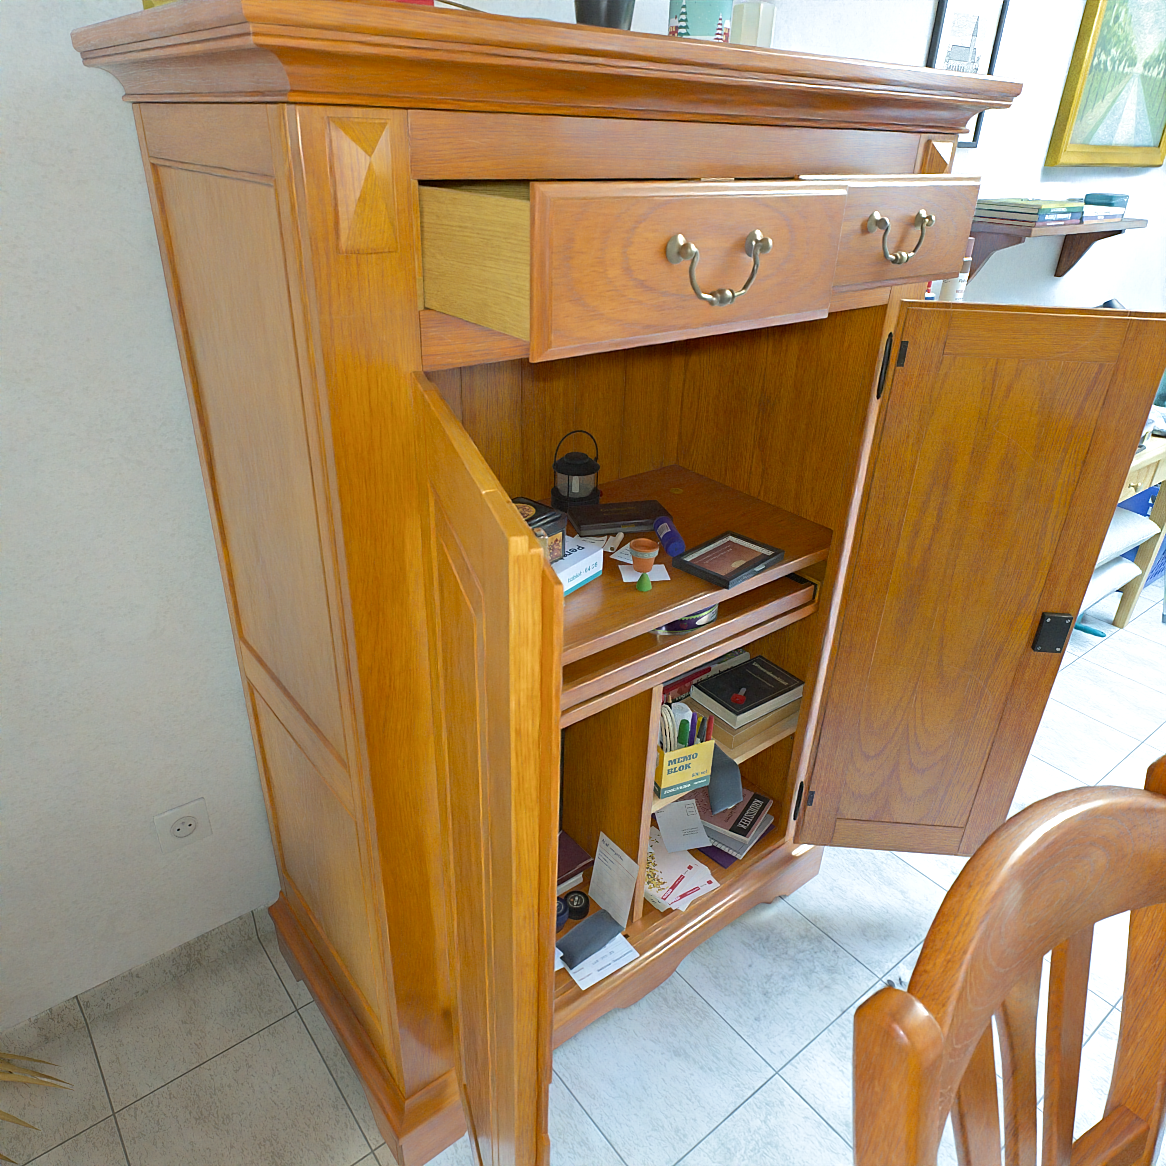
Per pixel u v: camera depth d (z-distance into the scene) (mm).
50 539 1176
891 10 1789
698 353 1664
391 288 764
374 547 858
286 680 1173
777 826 1767
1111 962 1695
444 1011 1240
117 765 1366
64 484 1161
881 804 1670
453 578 702
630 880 1491
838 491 1492
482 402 1438
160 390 1190
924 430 1316
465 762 769
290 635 1096
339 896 1272
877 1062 531
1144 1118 851
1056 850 659
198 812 1482
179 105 866
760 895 1718
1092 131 2442
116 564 1244
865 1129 557
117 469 1195
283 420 893
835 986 1627
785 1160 1347
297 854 1426
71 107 1009
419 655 950
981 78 1097
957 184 1060
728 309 764
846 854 1928
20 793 1287
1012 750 1584
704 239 714
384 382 795
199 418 1141
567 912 1504
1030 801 2103
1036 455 1324
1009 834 646
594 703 1222
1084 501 1350
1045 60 2203
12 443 1104
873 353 1286
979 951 588
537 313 647
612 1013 1562
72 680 1270
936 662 1511
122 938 1497
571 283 647
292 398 854
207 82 774
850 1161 1349
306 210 695
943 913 596
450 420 666
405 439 833
